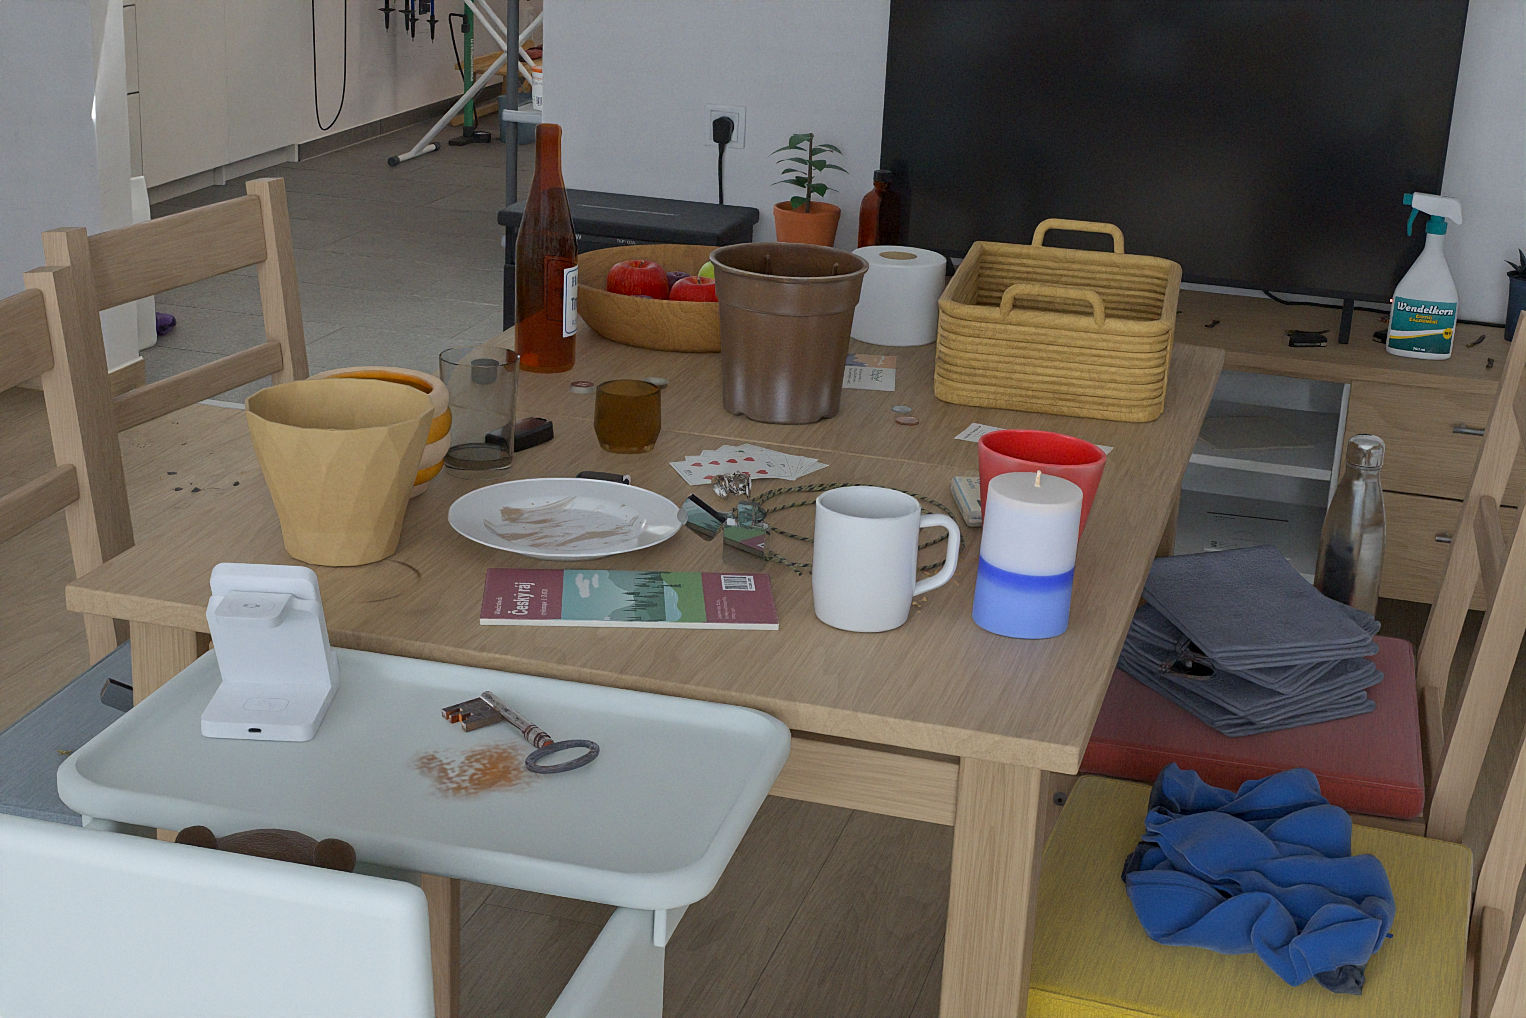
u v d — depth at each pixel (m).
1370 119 3.680
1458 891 1.940
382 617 1.681
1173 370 2.503
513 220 4.065
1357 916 1.753
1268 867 1.848
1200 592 2.305
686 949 2.691
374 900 0.965
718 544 1.874
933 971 2.669
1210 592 2.309
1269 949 1.759
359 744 1.491
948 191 3.918
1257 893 1.778
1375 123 3.680
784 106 4.173
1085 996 1.746
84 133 4.611
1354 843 2.018
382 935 0.968
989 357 2.297
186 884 0.985
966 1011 1.648
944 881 2.887
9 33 4.590
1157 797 1.977
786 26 4.126
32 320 2.210
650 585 1.757
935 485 2.058
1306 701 2.242
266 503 1.919
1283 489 4.101
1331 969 1.744
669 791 1.446
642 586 1.754
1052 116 3.827
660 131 4.257
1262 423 3.941
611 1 4.206
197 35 6.806
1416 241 3.719
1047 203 3.874
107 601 1.706
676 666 1.618
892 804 1.635
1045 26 3.784
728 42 4.166
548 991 2.584
